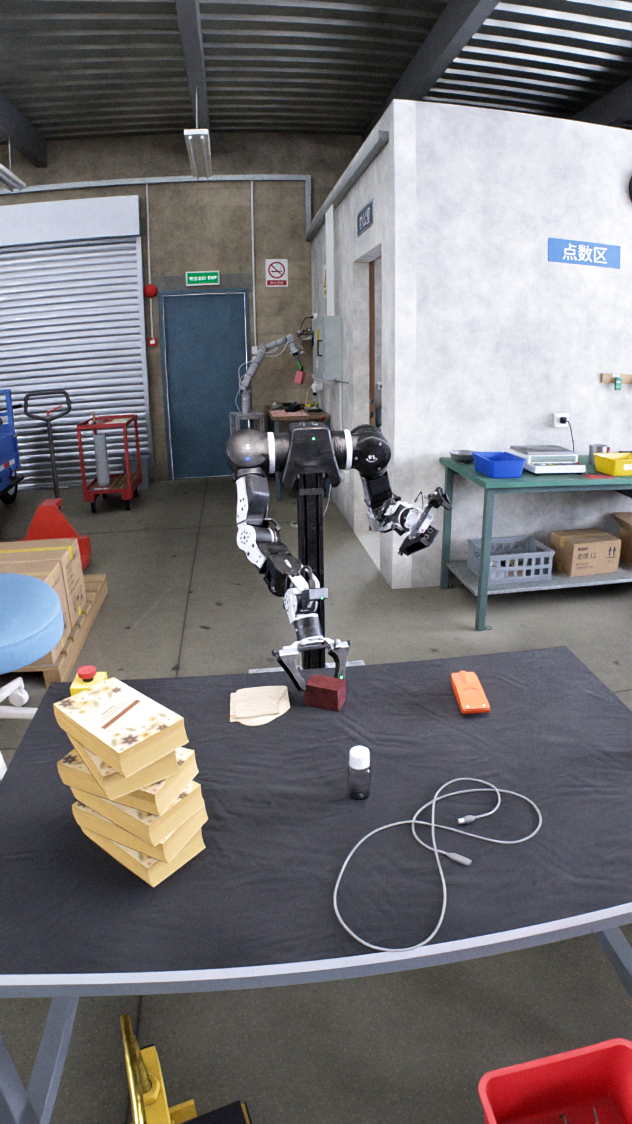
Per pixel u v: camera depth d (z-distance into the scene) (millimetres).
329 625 3318
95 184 5785
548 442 3654
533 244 3267
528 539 3660
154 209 6021
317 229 5727
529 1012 1235
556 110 5081
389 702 1305
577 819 936
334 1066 1137
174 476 7014
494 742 1155
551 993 1276
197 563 4278
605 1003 1236
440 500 1335
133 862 828
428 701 1304
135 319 6324
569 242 3287
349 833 935
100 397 6499
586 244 3303
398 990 1316
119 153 5771
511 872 840
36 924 740
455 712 1260
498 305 3352
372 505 1674
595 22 3539
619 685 2634
